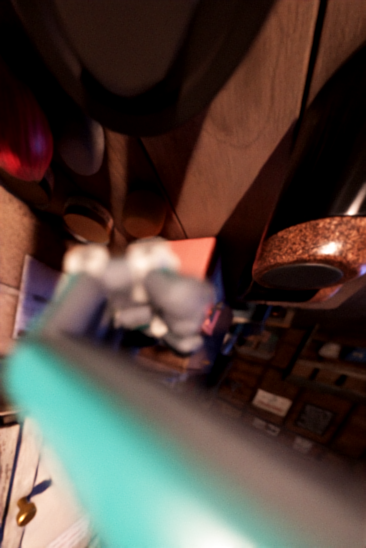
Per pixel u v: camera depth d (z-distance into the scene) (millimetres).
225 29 51
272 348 2269
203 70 58
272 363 3408
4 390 277
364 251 106
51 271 431
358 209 102
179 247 338
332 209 107
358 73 101
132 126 79
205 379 2057
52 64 67
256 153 172
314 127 118
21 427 225
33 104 162
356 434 2718
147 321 57
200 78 60
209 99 63
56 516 377
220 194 225
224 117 154
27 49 149
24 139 169
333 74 112
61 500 369
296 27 106
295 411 3175
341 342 2593
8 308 399
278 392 3335
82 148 188
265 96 136
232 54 53
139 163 217
